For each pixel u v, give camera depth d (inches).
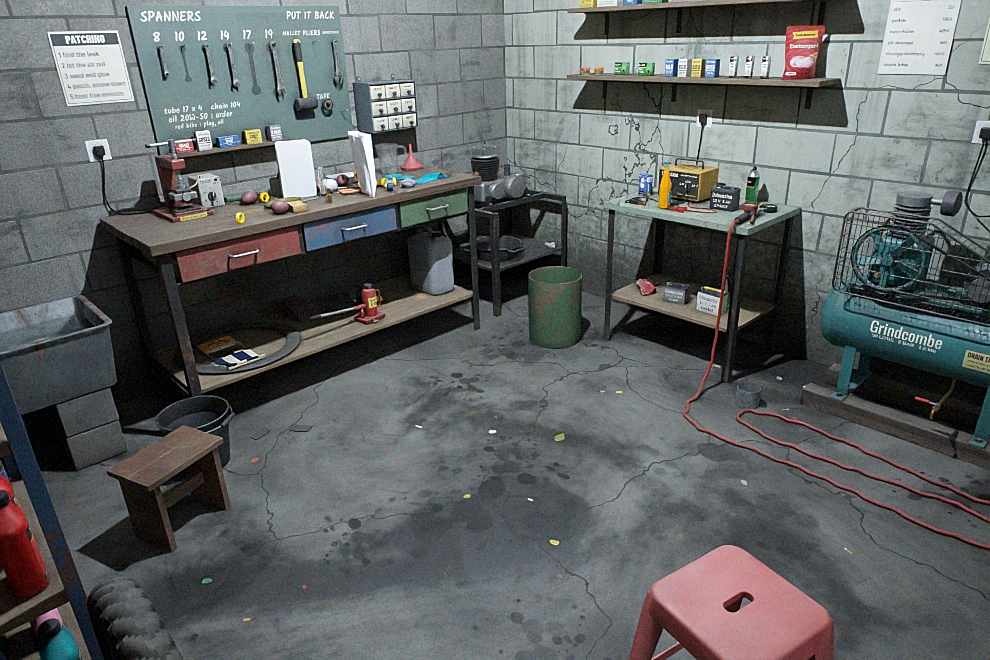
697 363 129.88
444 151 158.06
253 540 87.58
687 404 114.81
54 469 103.64
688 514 89.74
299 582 80.57
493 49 159.81
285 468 102.08
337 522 90.35
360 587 79.55
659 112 137.26
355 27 134.14
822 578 78.71
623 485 95.85
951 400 108.81
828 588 77.30
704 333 142.47
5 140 100.59
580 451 103.90
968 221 104.00
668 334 142.55
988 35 95.39
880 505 89.72
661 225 143.83
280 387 125.92
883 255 97.99
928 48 100.94
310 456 104.82
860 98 109.78
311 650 71.56
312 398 121.71
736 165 128.61
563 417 113.19
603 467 99.93
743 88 123.20
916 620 72.82
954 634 71.02
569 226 164.43
